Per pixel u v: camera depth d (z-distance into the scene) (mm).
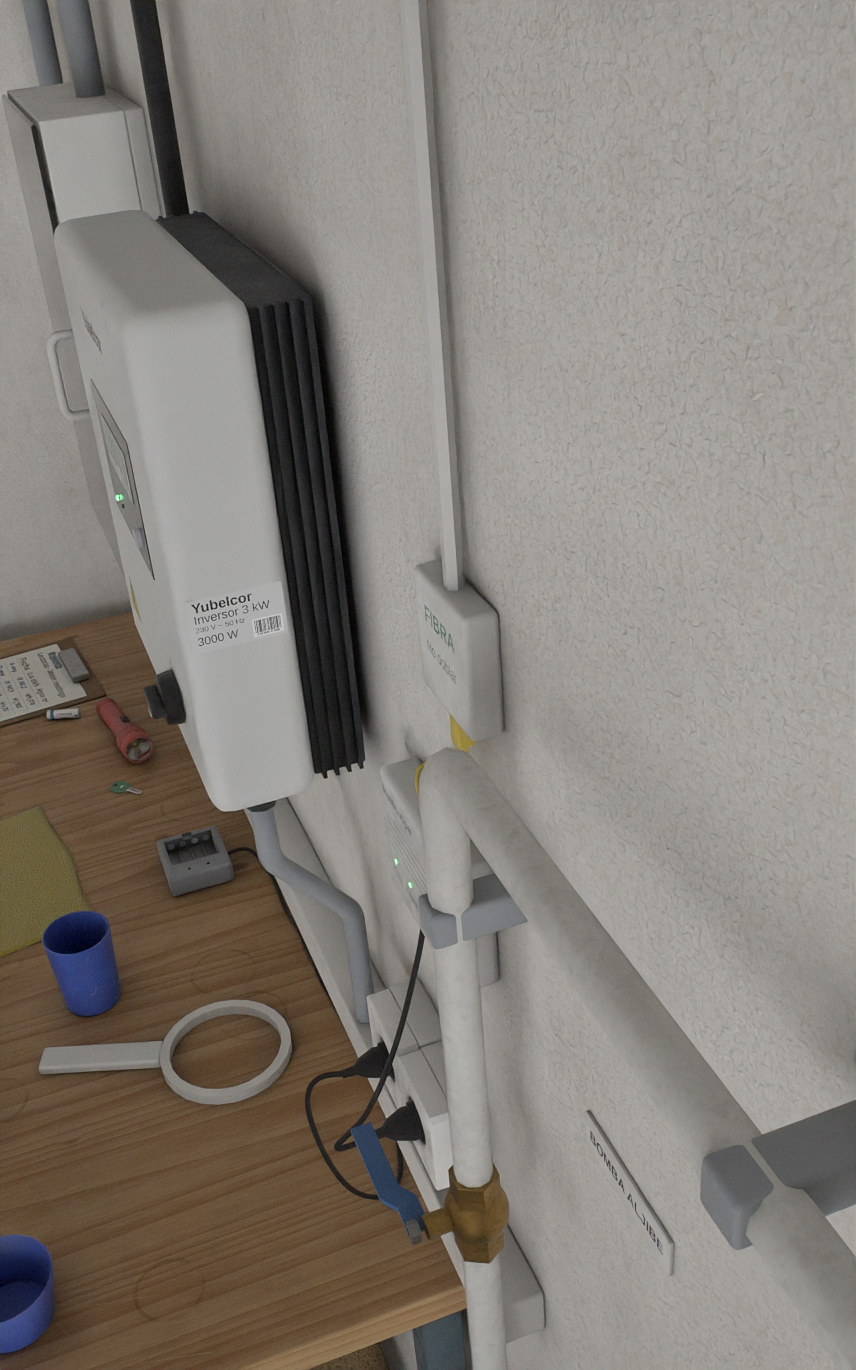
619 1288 834
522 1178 993
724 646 506
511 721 759
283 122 893
